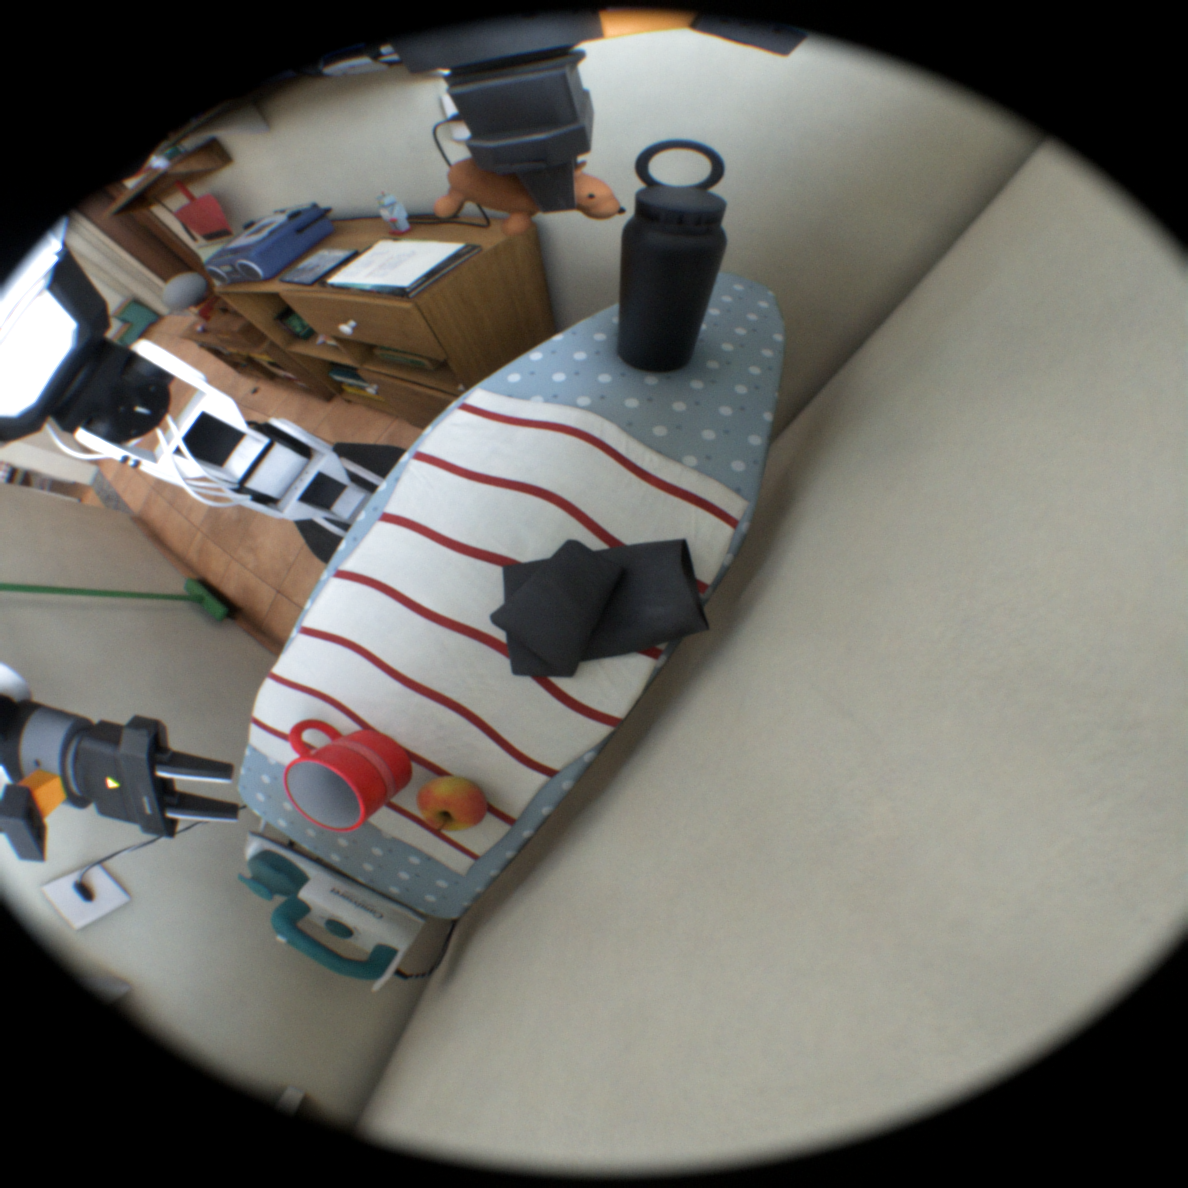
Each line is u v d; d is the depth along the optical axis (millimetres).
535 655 334
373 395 1129
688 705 330
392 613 350
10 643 244
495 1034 112
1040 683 65
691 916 118
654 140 227
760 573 383
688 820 188
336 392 1161
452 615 350
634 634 329
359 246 459
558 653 317
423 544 354
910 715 106
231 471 497
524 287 612
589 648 346
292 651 346
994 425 124
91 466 1186
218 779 188
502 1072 68
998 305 130
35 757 75
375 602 350
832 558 242
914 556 154
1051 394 87
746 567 452
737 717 229
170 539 1225
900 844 73
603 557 336
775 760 161
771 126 152
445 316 520
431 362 783
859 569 199
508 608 316
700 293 244
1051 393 87
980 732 75
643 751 353
